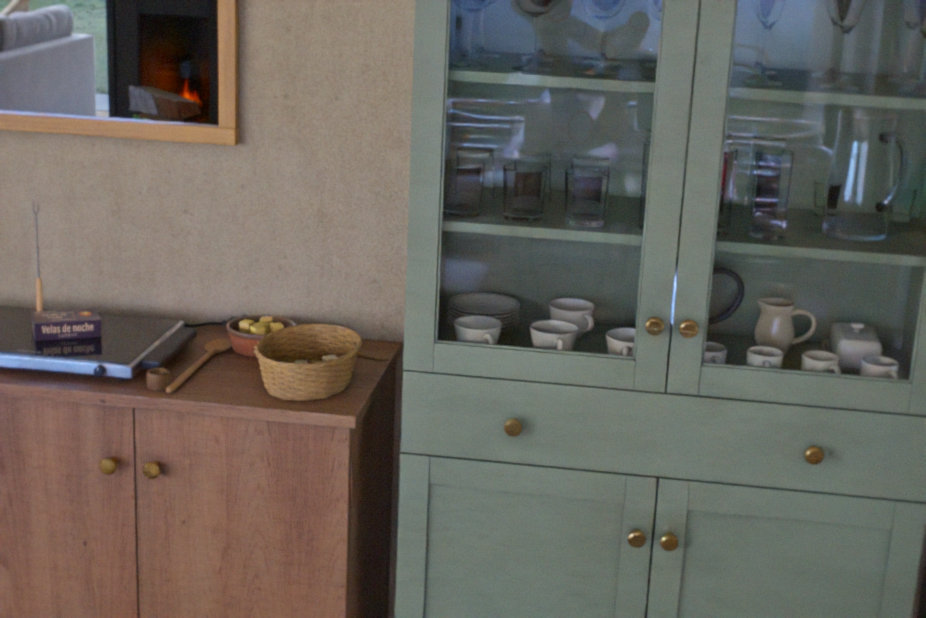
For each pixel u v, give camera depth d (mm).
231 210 2960
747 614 2634
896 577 2564
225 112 2875
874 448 2504
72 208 3009
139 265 3023
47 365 2674
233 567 2686
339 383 2652
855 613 2603
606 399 2550
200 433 2620
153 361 2687
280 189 2932
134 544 2703
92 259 3035
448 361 2574
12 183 3013
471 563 2686
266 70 2868
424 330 2564
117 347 2744
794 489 2556
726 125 2392
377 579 2985
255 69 2870
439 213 2504
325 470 2604
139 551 2706
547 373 2553
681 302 2482
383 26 2810
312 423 2569
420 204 2501
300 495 2625
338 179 2908
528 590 2685
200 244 2990
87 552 2723
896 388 2469
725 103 2378
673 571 2623
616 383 2540
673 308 2719
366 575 2854
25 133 2978
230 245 2981
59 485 2692
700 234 2444
